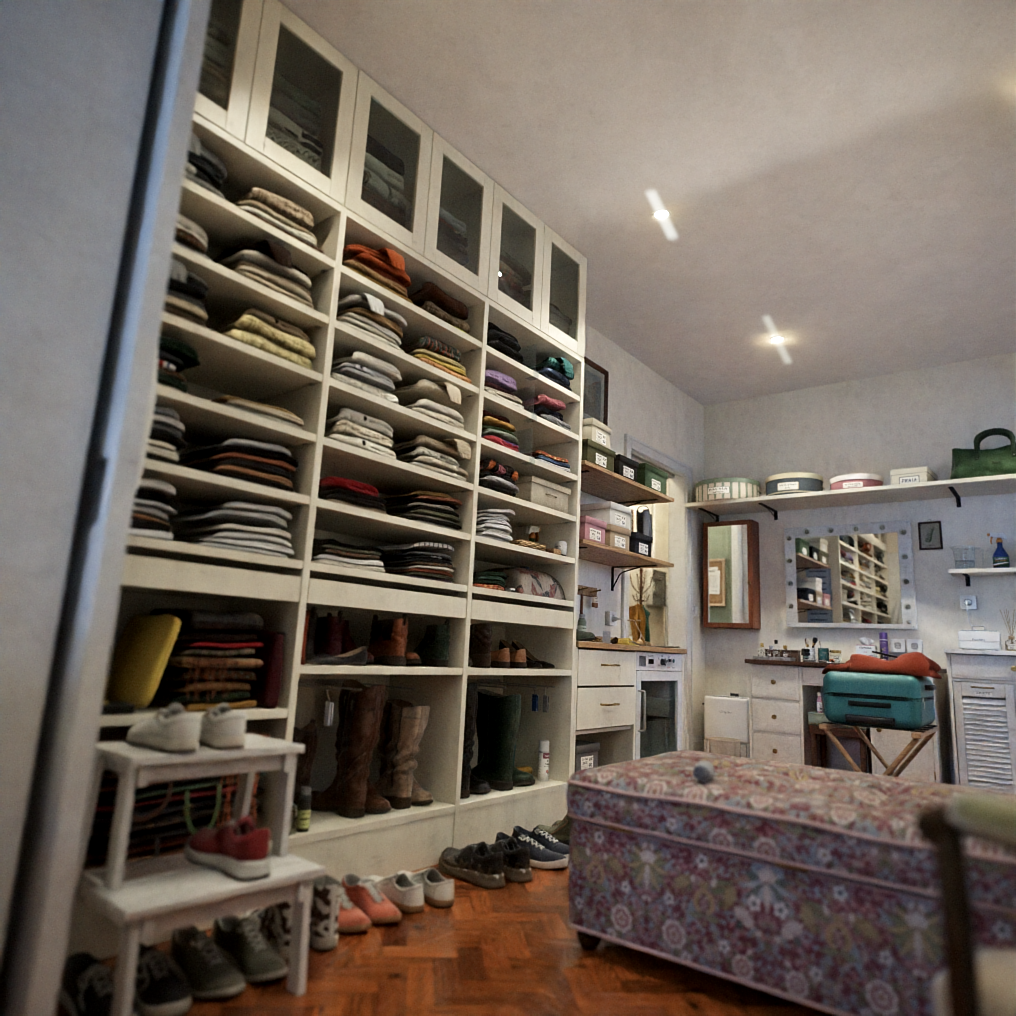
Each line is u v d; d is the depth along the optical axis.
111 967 1.631
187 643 1.961
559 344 3.435
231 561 2.079
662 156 2.939
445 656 2.688
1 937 1.084
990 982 0.801
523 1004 1.557
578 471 3.472
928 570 4.622
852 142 2.807
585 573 4.210
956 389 4.715
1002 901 1.331
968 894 0.744
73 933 1.630
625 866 1.796
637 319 4.373
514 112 2.740
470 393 2.930
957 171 2.939
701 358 4.892
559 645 3.354
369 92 2.585
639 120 2.748
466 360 3.016
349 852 2.240
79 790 1.143
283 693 2.140
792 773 2.088
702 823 1.691
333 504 2.306
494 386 3.070
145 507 1.876
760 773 1.987
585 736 3.844
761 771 2.031
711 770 1.799
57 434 1.203
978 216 3.222
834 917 1.498
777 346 4.648
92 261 1.271
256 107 2.201
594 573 4.288
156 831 1.810
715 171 3.013
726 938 1.619
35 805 1.173
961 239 3.399
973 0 2.189
